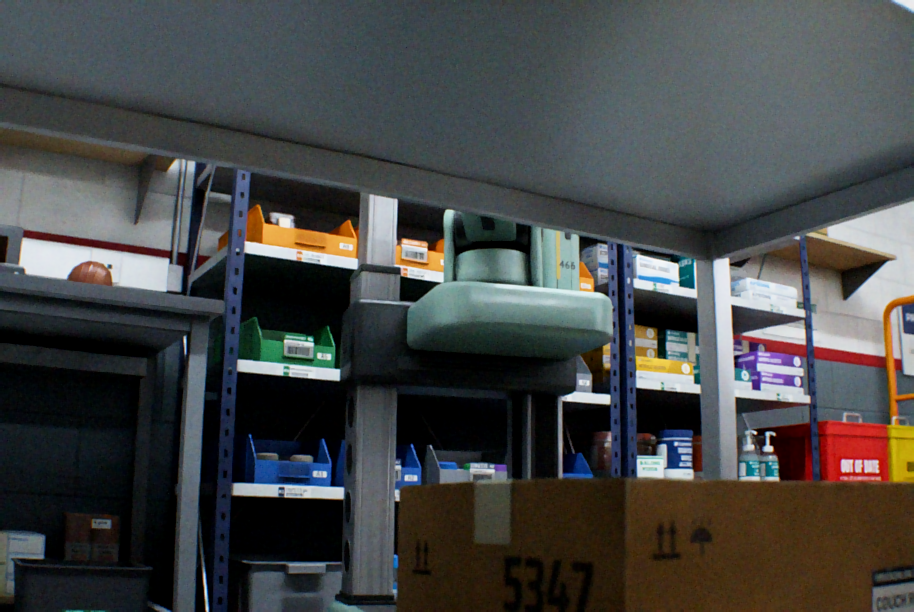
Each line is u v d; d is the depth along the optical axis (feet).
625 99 3.046
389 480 5.944
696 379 10.114
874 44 2.599
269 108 3.147
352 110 3.165
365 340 5.946
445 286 5.451
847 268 13.912
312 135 3.379
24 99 2.954
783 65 2.763
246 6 2.487
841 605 2.331
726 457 4.213
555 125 3.268
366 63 2.825
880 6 2.156
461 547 2.466
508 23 2.578
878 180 3.648
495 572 2.326
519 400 6.458
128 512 8.255
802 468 11.207
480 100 3.078
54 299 6.386
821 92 2.932
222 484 7.189
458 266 5.747
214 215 9.204
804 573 2.266
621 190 3.911
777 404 10.912
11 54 2.714
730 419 4.268
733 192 3.899
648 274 9.934
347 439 6.209
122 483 8.278
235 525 8.741
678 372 9.869
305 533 9.078
